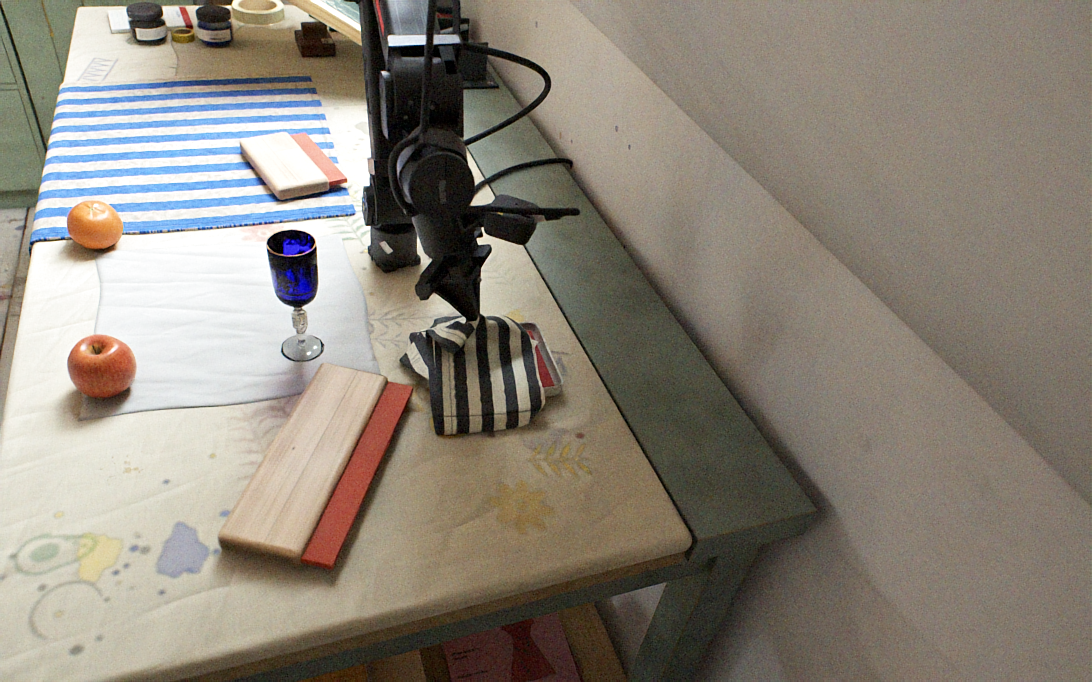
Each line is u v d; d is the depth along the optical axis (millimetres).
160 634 633
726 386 993
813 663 906
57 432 771
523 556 731
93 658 610
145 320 906
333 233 1084
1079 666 589
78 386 784
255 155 1156
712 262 984
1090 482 530
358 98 1404
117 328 890
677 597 1008
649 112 1078
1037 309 426
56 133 1182
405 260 1031
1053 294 395
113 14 1537
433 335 886
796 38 484
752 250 903
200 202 1091
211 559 689
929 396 692
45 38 2176
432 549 725
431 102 729
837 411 807
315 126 1298
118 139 1191
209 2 2628
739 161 890
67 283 937
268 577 683
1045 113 298
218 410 819
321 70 1474
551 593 751
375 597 682
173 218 1055
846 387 790
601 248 1149
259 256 1023
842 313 780
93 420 788
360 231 1096
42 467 737
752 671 1034
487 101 1475
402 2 759
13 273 2265
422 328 957
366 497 759
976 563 668
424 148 715
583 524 767
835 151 561
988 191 386
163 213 1061
